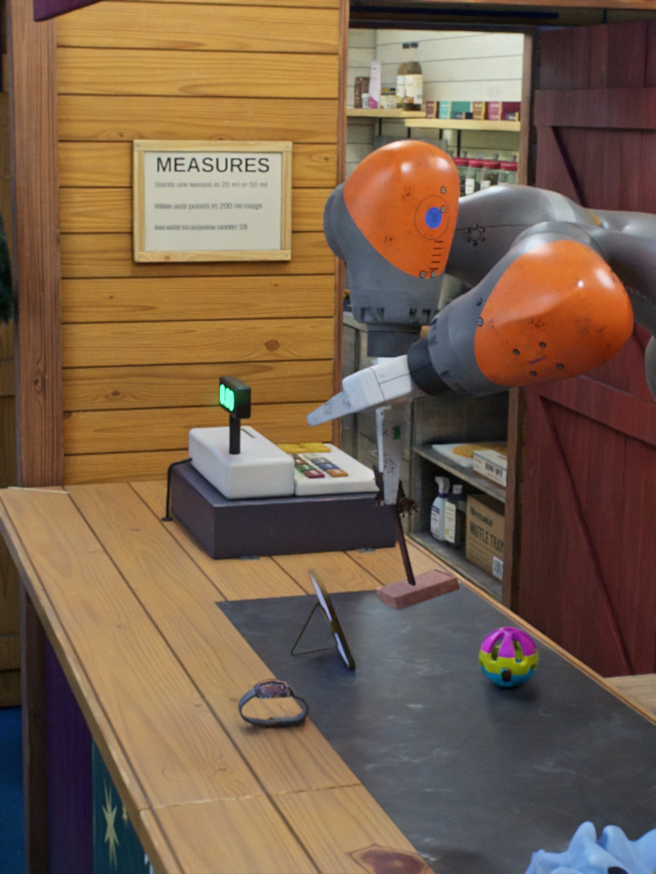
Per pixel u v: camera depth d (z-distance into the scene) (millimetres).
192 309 3519
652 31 4009
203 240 3483
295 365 3613
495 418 6279
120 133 3402
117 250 3447
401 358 1649
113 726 2127
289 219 3525
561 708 2212
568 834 1826
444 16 4825
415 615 2609
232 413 2919
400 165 1769
